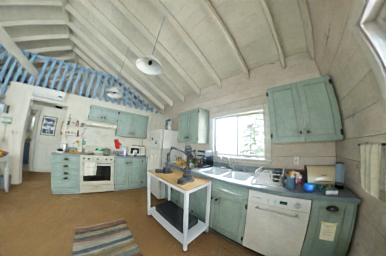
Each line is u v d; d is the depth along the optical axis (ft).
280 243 2.119
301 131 3.032
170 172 5.406
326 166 2.589
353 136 1.656
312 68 3.494
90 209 4.126
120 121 8.677
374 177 0.762
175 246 3.166
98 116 7.352
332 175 2.186
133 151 8.688
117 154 8.245
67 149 5.641
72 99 6.448
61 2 3.608
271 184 3.131
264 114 5.056
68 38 6.747
